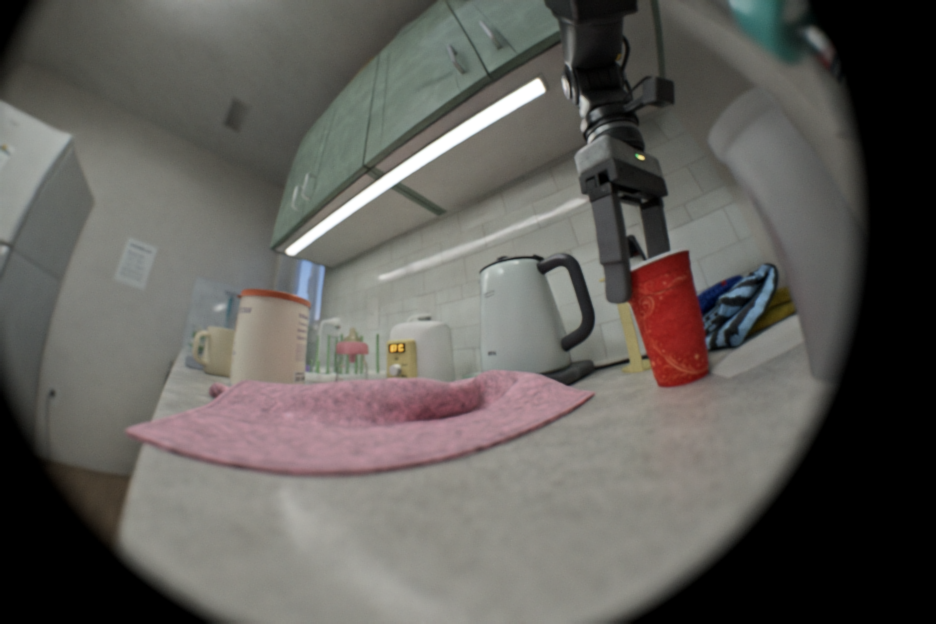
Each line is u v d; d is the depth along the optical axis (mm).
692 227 327
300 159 1164
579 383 256
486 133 525
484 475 85
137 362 862
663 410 93
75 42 543
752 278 142
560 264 346
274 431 131
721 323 154
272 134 1672
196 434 89
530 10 386
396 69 721
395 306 810
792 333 67
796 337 58
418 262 810
